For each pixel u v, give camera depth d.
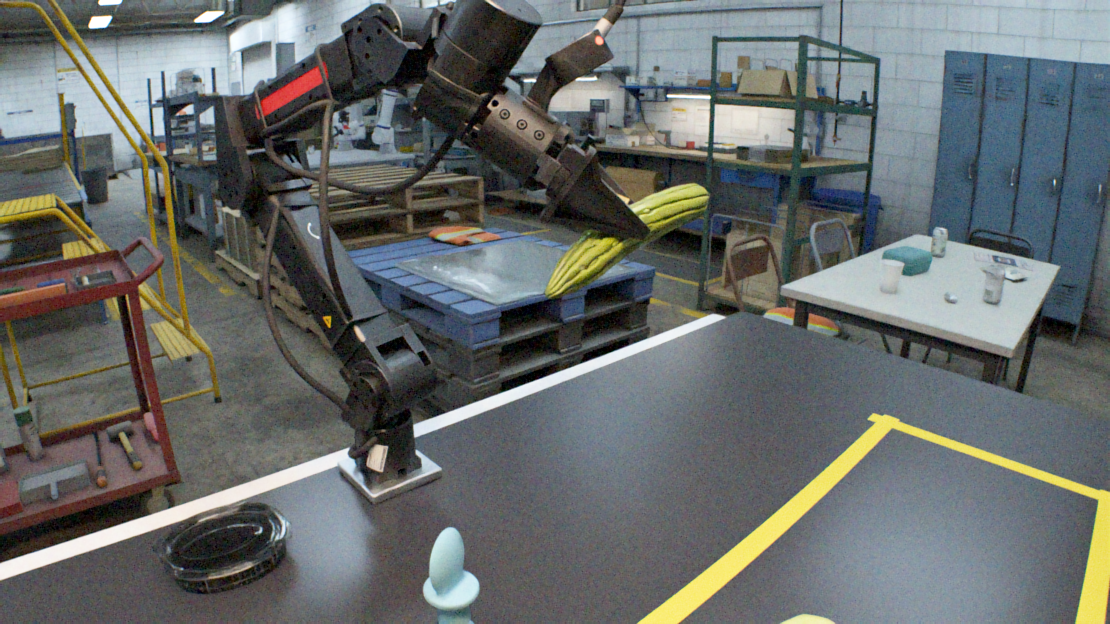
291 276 0.627
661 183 5.656
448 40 0.440
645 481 0.663
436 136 7.869
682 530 0.582
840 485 0.643
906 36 4.302
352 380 0.609
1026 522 0.547
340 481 0.651
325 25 11.411
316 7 11.587
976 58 3.581
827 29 4.776
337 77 0.520
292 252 0.616
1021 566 0.486
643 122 6.361
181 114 15.907
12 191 4.213
